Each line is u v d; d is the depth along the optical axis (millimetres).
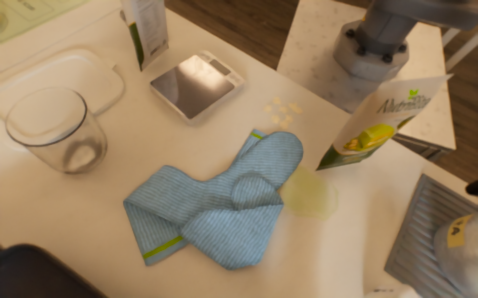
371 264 340
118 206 350
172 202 344
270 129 431
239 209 347
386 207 380
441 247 336
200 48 511
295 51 639
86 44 492
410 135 541
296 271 328
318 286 322
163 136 408
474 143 1382
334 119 452
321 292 319
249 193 358
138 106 432
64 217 337
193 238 323
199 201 356
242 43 1619
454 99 1531
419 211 375
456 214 380
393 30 529
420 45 691
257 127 431
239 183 365
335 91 584
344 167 407
